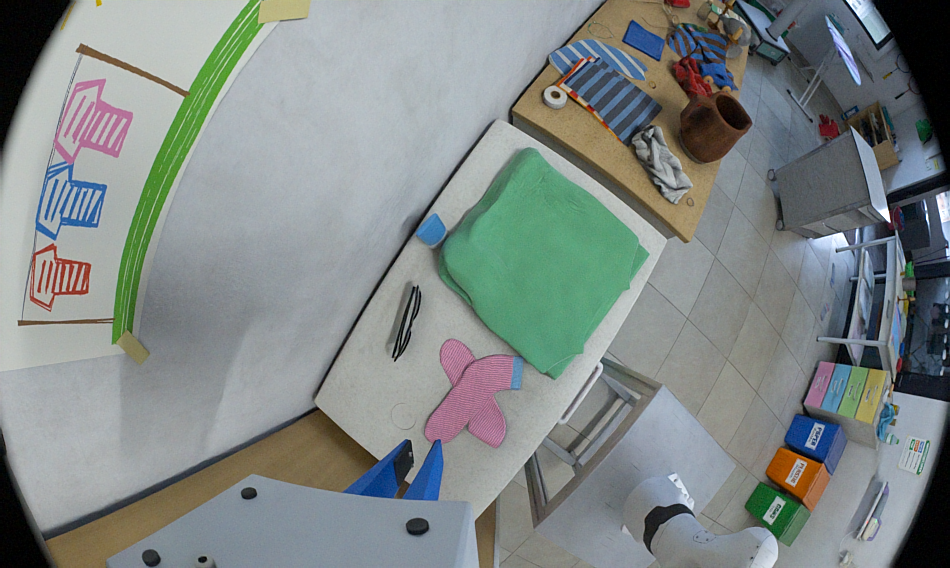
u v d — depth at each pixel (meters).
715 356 1.363
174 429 0.238
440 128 0.461
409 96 0.339
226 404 0.336
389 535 0.063
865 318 0.844
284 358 0.440
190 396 0.255
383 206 0.466
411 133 0.401
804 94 1.141
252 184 0.219
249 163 0.202
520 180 0.540
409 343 0.599
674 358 1.390
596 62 0.609
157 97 0.089
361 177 0.368
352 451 0.636
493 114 0.604
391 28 0.231
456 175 0.599
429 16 0.256
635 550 0.562
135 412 0.168
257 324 0.333
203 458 0.317
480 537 0.620
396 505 0.078
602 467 0.581
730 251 1.365
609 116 0.595
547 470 1.437
